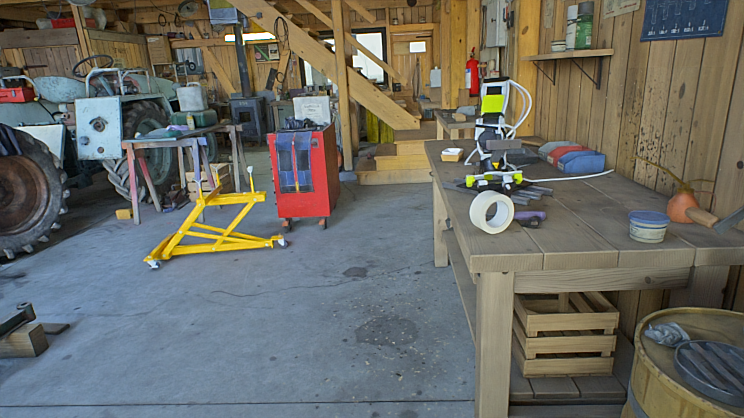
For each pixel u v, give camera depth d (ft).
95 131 13.858
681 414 2.384
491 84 4.624
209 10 21.935
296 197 12.164
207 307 8.586
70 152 15.046
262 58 28.904
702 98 4.233
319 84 30.890
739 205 3.824
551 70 8.303
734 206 3.881
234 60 29.063
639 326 2.904
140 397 6.219
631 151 5.569
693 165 4.398
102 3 25.810
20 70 22.746
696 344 2.639
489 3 11.167
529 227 4.117
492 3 10.839
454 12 17.411
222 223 13.570
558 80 7.963
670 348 2.726
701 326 2.928
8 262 11.428
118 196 17.616
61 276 10.389
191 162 17.701
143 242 12.321
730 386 2.376
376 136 21.972
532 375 4.880
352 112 22.371
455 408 5.693
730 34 3.849
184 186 16.941
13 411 6.086
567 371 4.846
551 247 3.658
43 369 6.965
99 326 8.124
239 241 10.975
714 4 4.015
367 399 5.936
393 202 14.732
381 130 21.949
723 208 4.015
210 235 10.776
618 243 3.662
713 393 2.295
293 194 12.141
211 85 29.632
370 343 7.156
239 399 6.071
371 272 9.686
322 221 12.176
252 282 9.531
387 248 10.945
